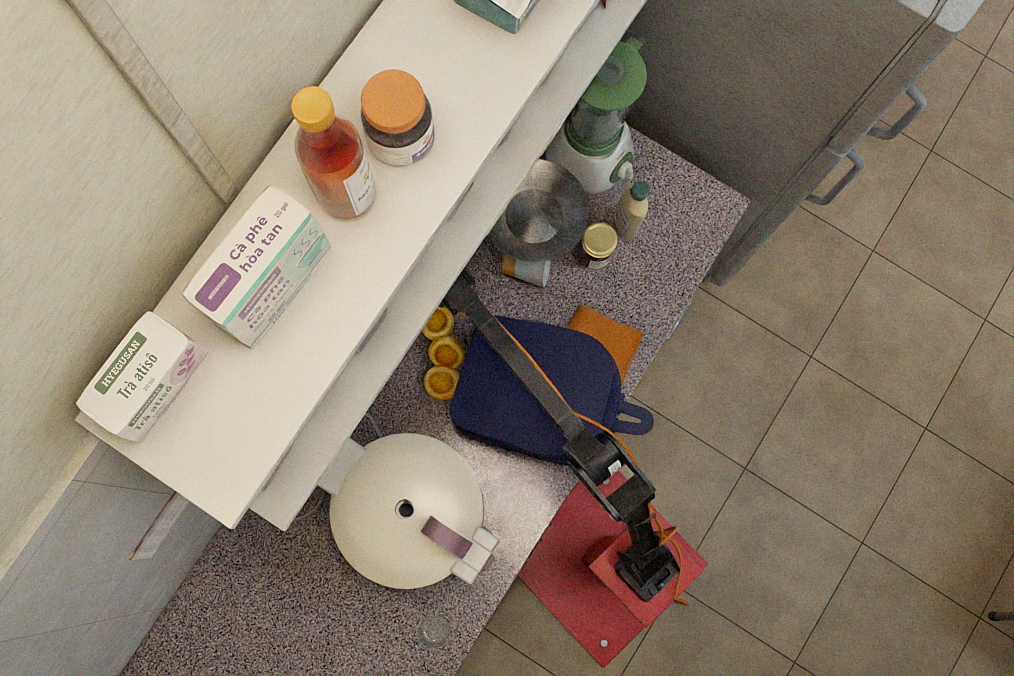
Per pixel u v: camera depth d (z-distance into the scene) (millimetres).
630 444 2838
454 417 1882
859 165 1923
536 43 1184
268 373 1103
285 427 1092
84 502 1258
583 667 2718
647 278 2063
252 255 1000
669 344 2896
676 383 2874
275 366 1105
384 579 1694
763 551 2782
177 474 1081
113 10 766
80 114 806
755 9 1620
